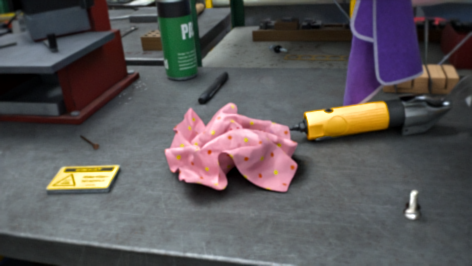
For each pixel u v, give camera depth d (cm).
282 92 84.4
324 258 44.3
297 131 66.0
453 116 70.5
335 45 120.2
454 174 55.9
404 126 64.8
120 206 54.5
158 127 74.1
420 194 52.7
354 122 64.1
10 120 80.1
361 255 44.3
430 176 55.9
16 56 73.3
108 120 77.9
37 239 50.4
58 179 59.7
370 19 59.3
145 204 54.6
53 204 55.9
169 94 87.2
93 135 72.9
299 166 60.0
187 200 54.7
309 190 54.9
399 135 66.1
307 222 49.4
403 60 61.0
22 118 79.2
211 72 97.5
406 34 60.2
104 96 85.0
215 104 81.3
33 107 78.2
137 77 96.3
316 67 105.2
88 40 79.2
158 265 47.6
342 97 80.3
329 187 55.2
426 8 383.6
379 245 45.4
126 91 90.2
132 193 56.9
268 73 94.5
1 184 60.9
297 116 74.4
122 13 163.1
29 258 52.3
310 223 49.3
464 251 43.6
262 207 52.4
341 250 45.1
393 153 61.5
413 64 61.9
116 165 62.2
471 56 96.2
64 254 50.4
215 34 138.1
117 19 152.7
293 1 397.9
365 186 54.9
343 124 64.2
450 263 42.3
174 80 94.4
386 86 80.5
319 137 65.1
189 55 92.2
